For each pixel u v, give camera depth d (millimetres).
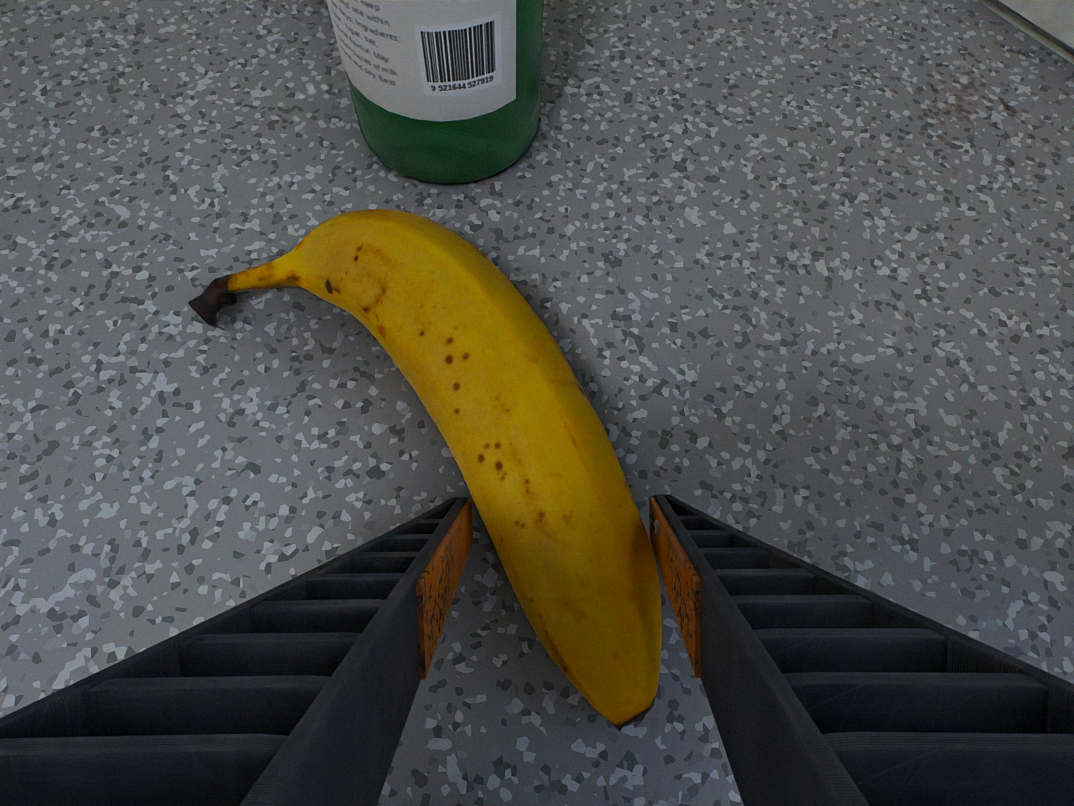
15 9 259
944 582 182
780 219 231
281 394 198
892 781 64
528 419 156
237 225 222
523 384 159
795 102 253
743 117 249
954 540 187
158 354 202
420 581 113
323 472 189
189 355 202
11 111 239
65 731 77
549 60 258
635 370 205
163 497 185
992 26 273
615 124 246
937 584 182
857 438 198
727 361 208
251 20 261
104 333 204
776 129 247
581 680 146
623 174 237
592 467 154
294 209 226
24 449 189
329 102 246
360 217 184
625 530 151
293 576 177
